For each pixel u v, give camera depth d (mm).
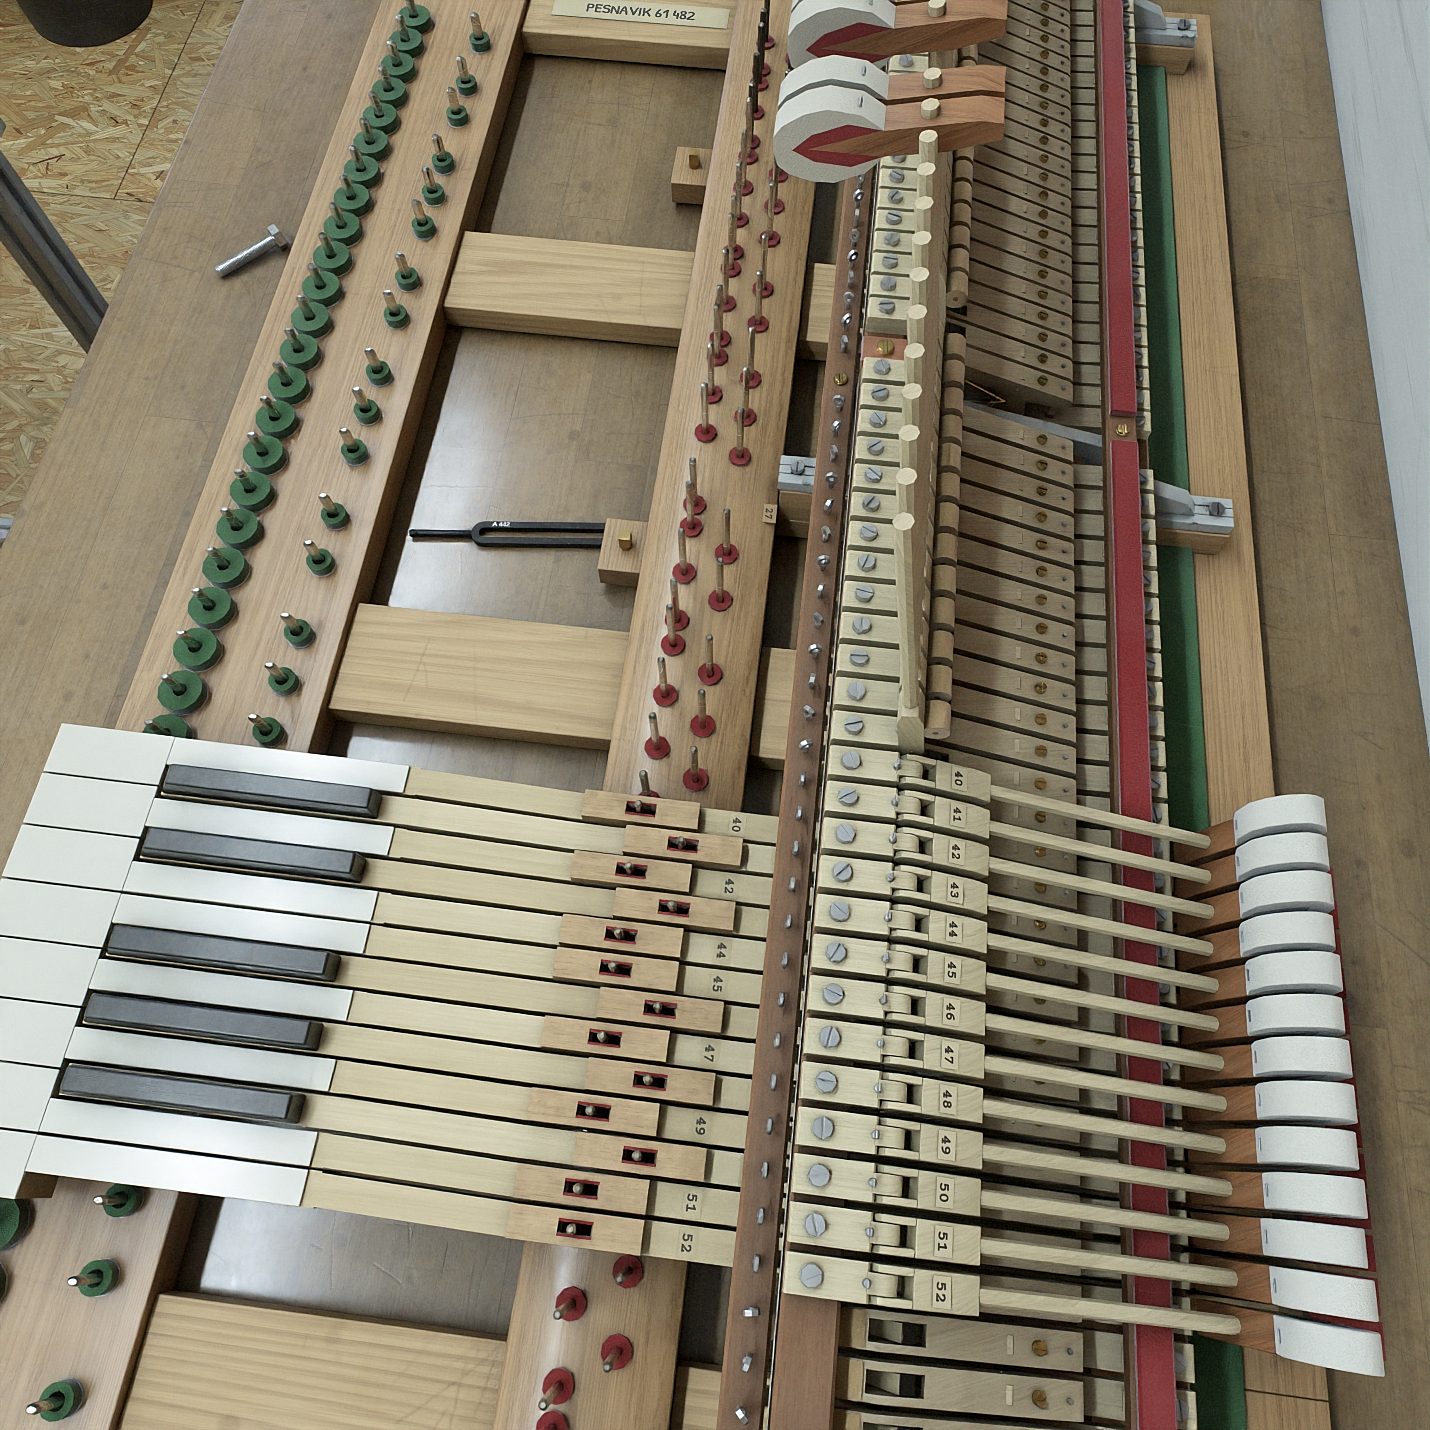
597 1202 406
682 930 446
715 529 560
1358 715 556
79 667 567
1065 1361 348
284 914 450
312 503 578
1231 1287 359
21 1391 418
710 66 740
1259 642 543
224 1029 420
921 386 303
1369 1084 485
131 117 2011
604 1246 400
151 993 437
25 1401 417
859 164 347
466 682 542
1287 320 658
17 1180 409
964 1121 350
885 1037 349
